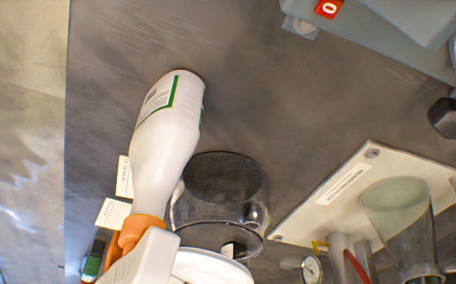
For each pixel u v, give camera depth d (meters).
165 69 0.347
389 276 0.710
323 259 0.518
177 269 0.385
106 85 0.365
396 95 0.362
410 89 0.355
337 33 0.251
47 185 2.127
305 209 0.526
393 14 0.196
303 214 0.538
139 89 0.368
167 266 0.217
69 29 0.315
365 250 0.583
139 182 0.273
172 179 0.280
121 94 0.374
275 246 0.652
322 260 0.515
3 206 2.360
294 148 0.433
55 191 2.176
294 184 0.494
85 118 0.404
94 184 0.510
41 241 2.777
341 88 0.358
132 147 0.310
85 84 0.365
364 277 0.485
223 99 0.374
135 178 0.279
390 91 0.359
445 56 0.260
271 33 0.312
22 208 2.368
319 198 0.501
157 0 0.292
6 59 1.406
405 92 0.359
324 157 0.445
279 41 0.318
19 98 1.573
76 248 0.691
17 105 1.608
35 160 1.934
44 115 1.655
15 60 1.409
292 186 0.498
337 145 0.426
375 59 0.329
